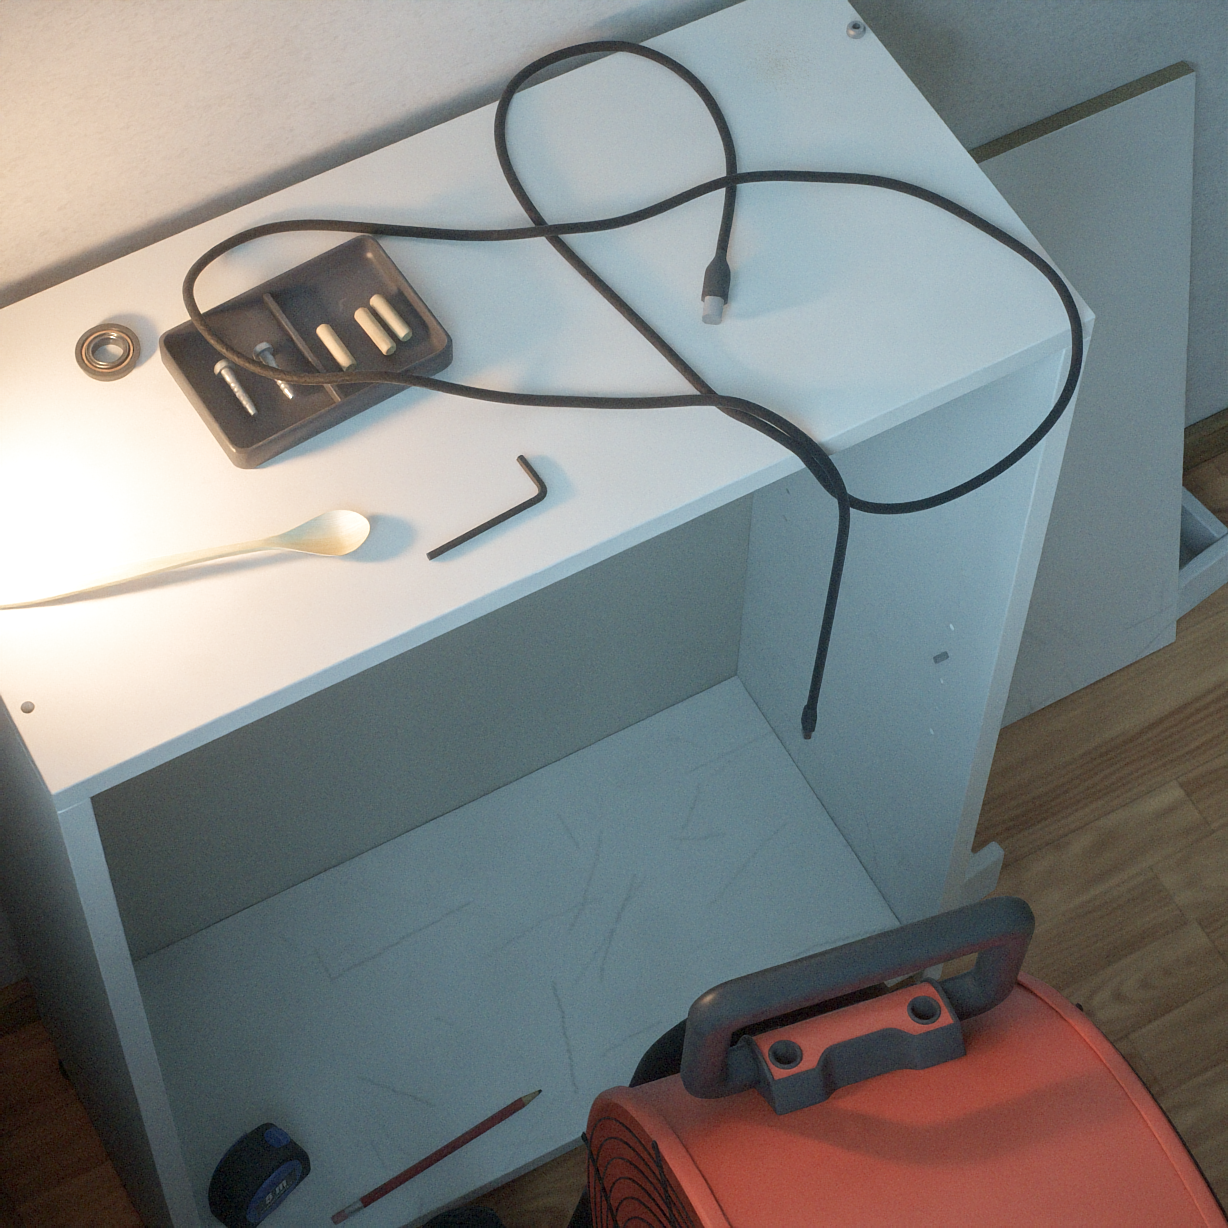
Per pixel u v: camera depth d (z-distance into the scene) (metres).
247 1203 2.158
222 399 1.645
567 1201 2.292
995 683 1.993
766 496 2.219
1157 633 2.522
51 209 1.685
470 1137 2.237
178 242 1.702
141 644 1.571
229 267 1.694
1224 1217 1.504
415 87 1.762
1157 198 2.199
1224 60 2.177
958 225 1.716
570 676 2.312
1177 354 2.317
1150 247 2.228
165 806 2.162
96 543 1.601
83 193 1.688
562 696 2.330
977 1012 1.652
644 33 1.828
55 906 1.780
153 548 1.600
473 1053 2.277
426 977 2.308
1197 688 2.524
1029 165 2.115
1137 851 2.447
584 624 2.262
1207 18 2.123
